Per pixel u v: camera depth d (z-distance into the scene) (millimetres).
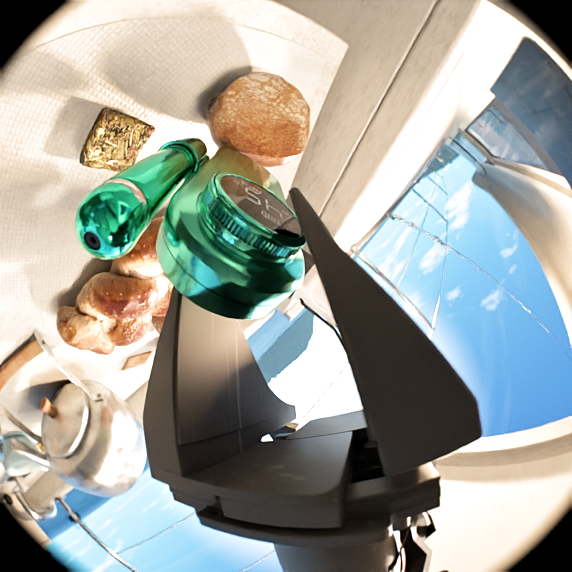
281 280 63
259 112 133
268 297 61
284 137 155
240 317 65
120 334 180
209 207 53
